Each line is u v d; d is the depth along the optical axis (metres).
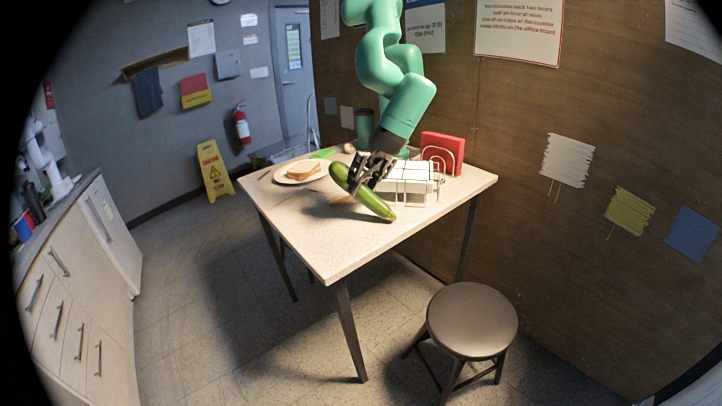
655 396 0.566
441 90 0.880
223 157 2.441
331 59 1.262
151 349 0.921
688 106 0.293
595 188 0.615
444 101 0.896
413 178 0.665
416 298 1.331
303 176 0.812
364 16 0.492
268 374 0.949
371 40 0.429
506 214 0.917
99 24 0.688
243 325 1.151
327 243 0.550
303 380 0.945
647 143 0.435
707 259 0.357
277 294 1.339
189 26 1.437
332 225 0.605
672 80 0.299
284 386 0.911
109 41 0.887
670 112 0.344
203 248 1.657
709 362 0.340
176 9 1.227
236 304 1.260
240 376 0.919
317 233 0.580
